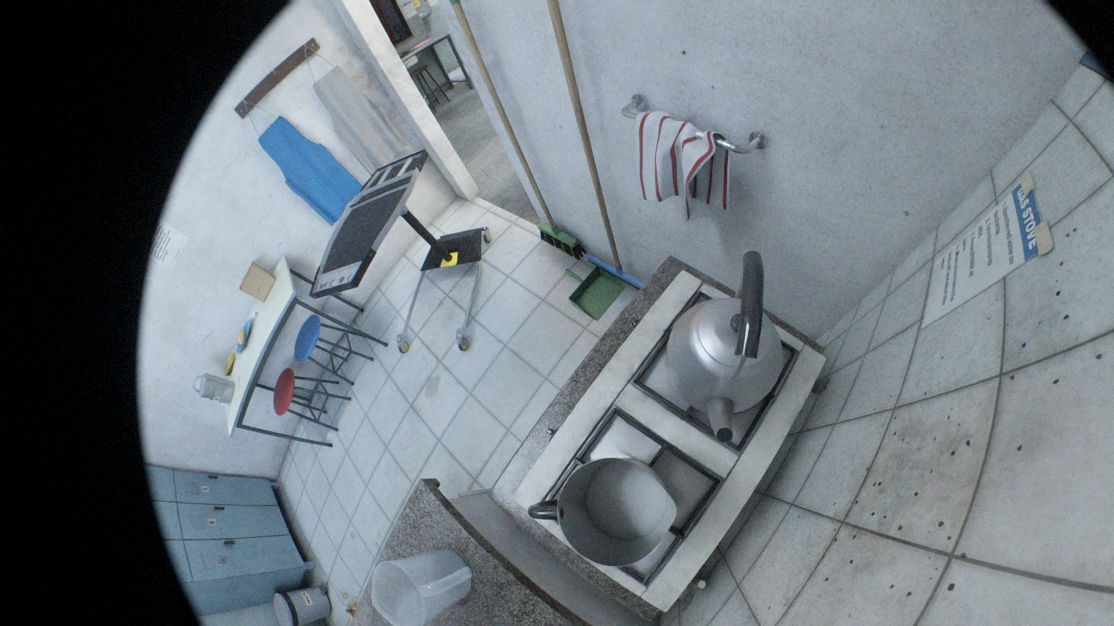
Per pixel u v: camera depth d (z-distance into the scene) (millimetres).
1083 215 87
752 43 313
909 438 246
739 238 782
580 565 496
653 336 518
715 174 568
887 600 150
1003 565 87
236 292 641
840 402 476
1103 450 56
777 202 601
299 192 765
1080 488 62
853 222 518
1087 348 81
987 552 102
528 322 1494
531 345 1457
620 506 416
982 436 154
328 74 500
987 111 186
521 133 835
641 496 420
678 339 401
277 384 933
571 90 515
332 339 1441
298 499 1163
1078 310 93
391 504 1211
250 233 604
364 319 1544
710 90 436
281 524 971
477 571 400
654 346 515
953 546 129
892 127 311
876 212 463
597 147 745
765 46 308
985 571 96
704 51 363
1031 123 147
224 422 706
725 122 489
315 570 1026
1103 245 70
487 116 2213
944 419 208
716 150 522
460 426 1341
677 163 569
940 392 232
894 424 286
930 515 166
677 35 351
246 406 663
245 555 558
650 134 519
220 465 675
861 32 212
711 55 366
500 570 402
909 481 212
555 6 313
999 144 207
